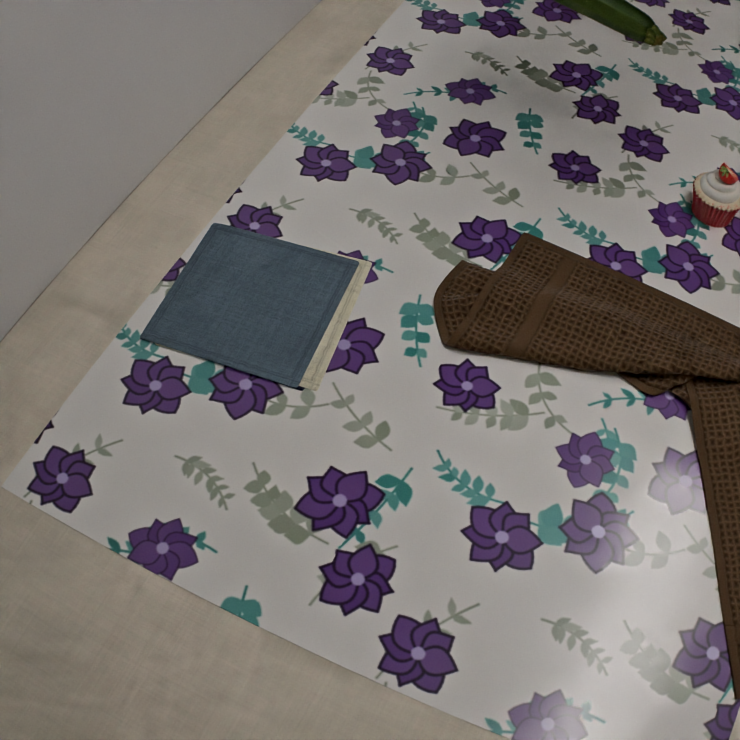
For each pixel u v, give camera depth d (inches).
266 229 40.36
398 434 34.05
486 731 27.27
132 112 39.19
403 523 31.81
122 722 27.08
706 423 34.04
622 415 34.71
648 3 53.84
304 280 38.39
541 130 45.10
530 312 36.86
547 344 35.98
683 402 35.12
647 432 34.24
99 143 37.79
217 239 39.77
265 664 28.57
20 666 28.00
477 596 30.15
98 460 33.04
